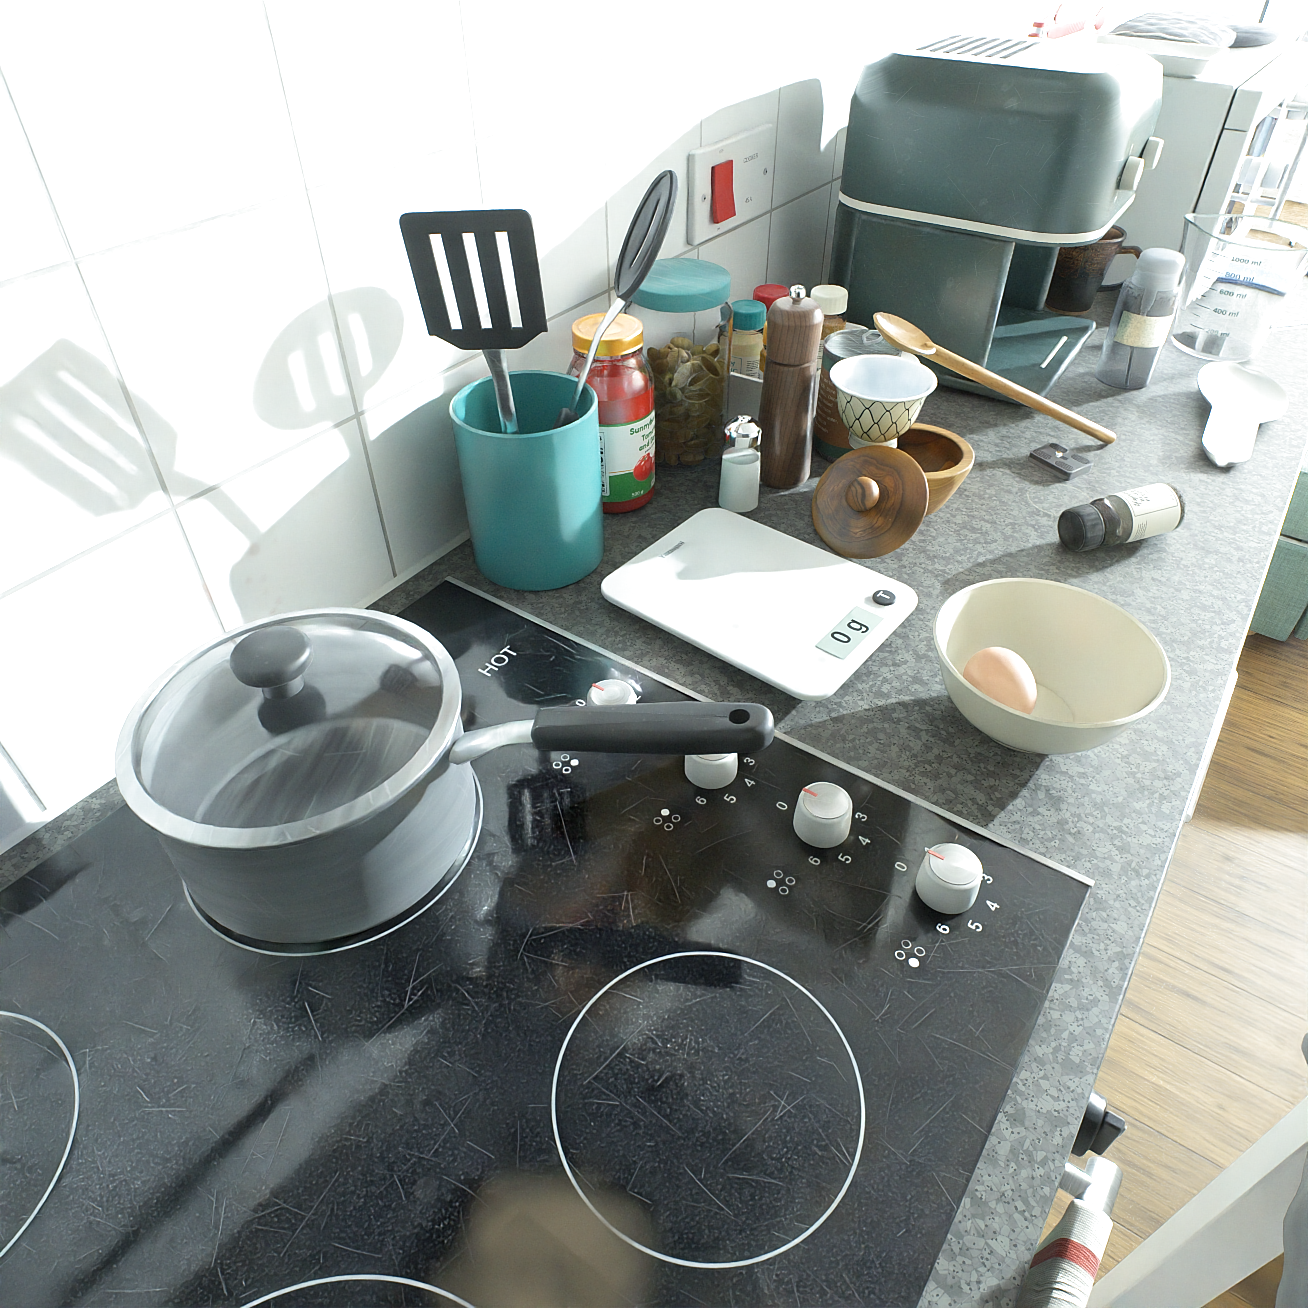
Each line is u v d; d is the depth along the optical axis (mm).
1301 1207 408
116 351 503
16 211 438
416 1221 399
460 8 598
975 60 846
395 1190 409
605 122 752
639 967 490
